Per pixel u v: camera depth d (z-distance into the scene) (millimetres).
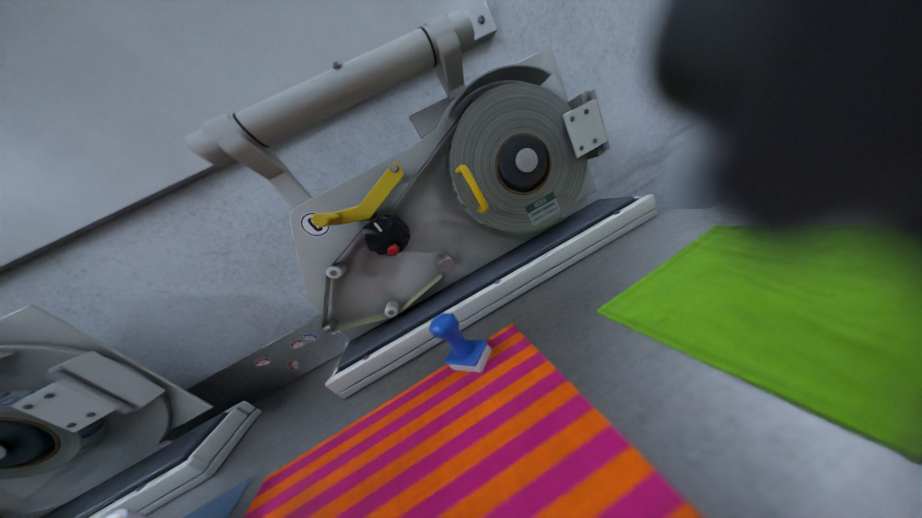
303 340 398
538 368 191
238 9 275
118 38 258
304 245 288
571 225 339
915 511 77
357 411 257
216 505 230
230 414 333
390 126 362
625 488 109
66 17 245
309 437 257
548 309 258
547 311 256
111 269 329
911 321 116
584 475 120
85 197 290
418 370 271
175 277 351
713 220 260
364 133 356
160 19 262
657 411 132
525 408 166
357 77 226
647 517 99
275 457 254
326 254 298
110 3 250
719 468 104
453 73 262
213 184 329
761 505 91
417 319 302
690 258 224
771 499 91
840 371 112
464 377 221
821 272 156
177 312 365
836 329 126
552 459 132
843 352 117
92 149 279
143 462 310
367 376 289
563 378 173
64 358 261
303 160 347
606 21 395
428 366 269
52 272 314
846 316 129
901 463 85
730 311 162
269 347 387
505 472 137
